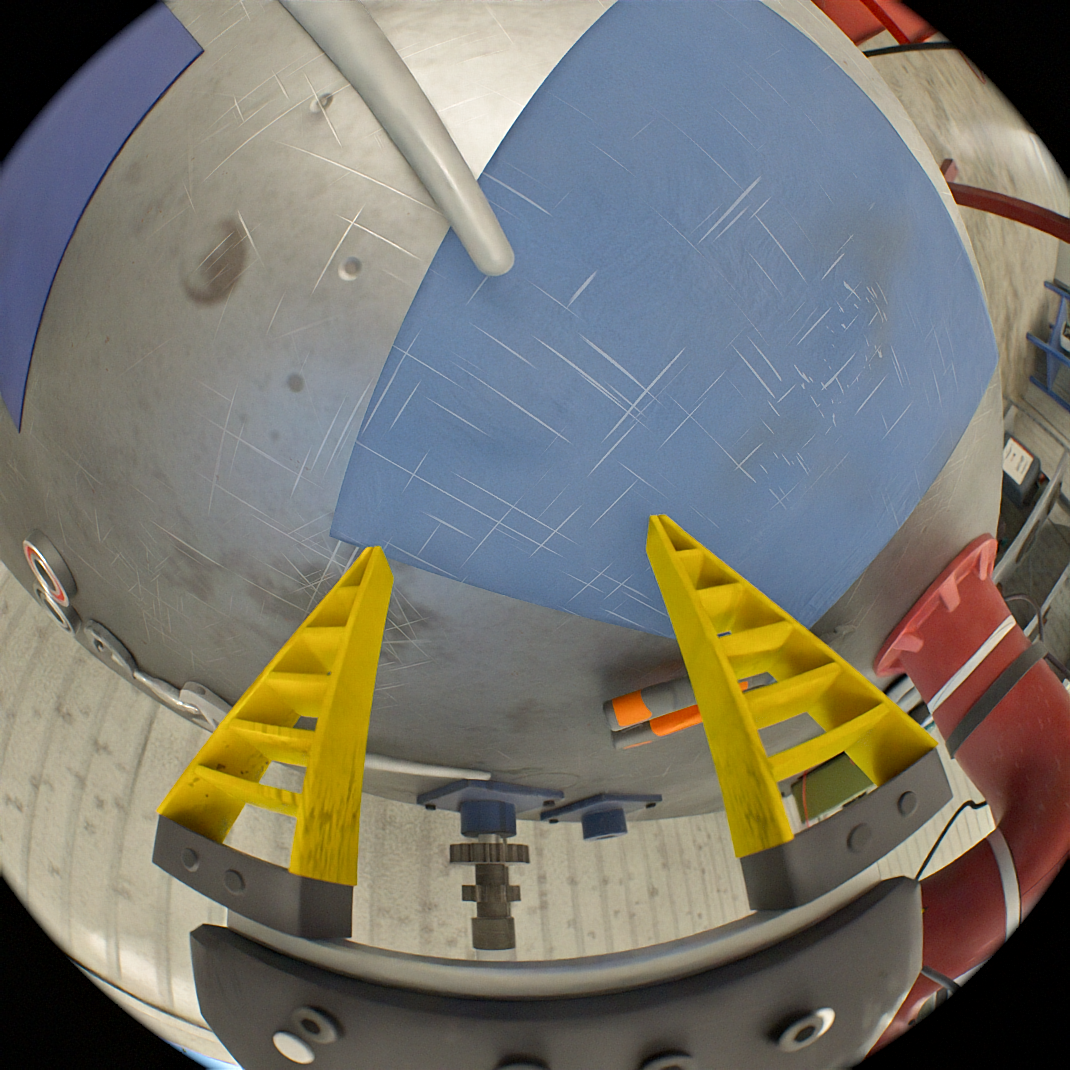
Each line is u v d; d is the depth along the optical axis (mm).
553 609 179
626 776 358
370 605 88
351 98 56
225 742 54
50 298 52
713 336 109
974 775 115
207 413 111
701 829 662
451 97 61
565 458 134
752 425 128
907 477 146
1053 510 646
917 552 187
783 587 185
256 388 109
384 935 246
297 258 86
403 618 178
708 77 52
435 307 101
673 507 148
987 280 579
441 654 196
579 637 193
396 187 78
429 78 56
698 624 71
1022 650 116
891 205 64
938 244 69
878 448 135
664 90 59
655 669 219
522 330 107
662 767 354
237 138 53
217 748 51
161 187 53
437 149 50
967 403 116
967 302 82
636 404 123
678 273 97
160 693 222
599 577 168
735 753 52
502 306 103
